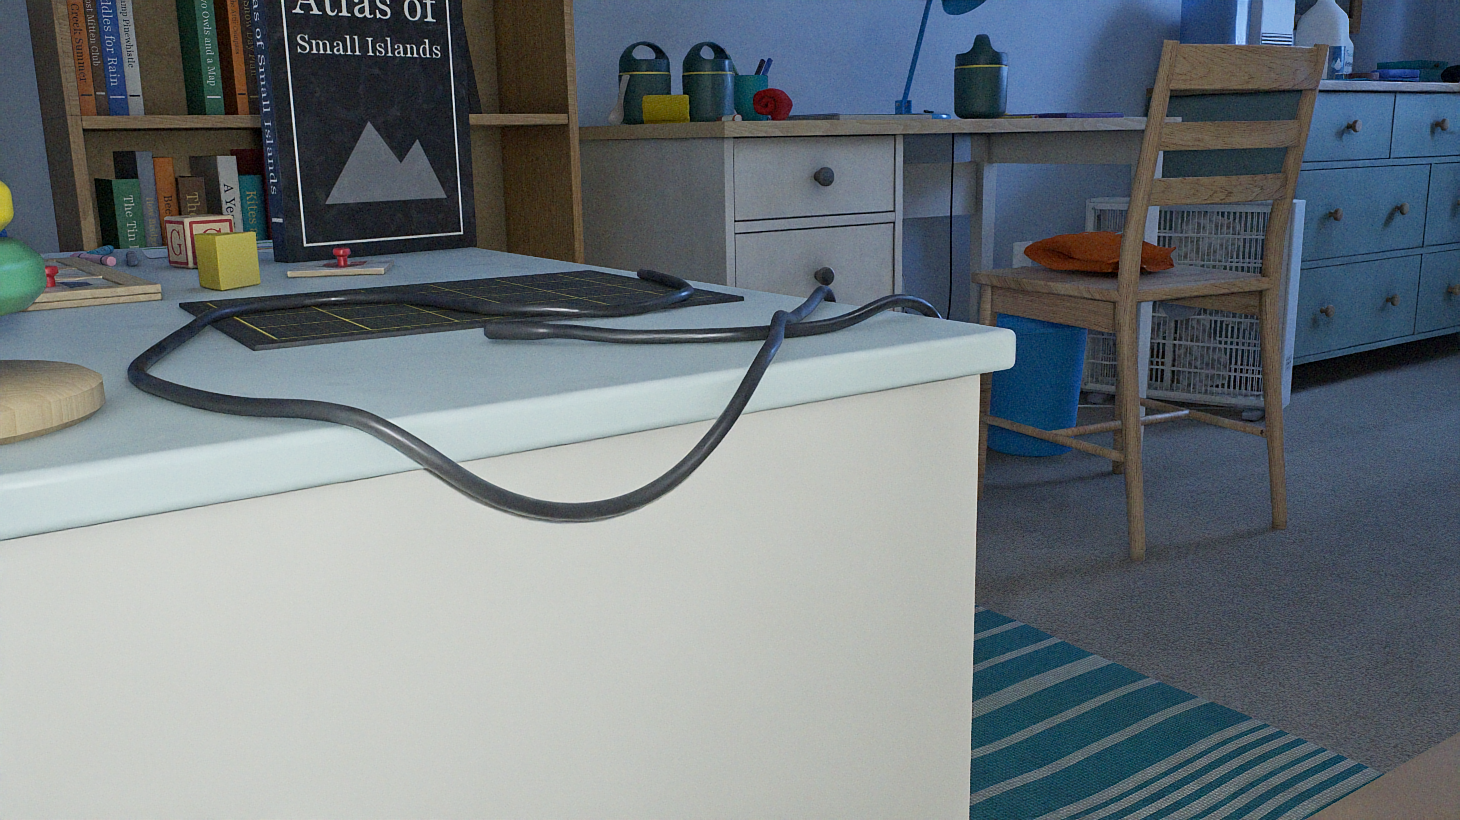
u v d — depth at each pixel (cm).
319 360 59.7
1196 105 335.2
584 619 53.7
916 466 63.8
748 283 210.9
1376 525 227.6
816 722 62.7
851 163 219.4
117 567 42.5
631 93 240.0
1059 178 334.5
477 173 237.5
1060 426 278.6
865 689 64.3
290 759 47.2
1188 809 132.4
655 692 56.6
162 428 45.8
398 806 50.1
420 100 116.9
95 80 175.3
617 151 232.4
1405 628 180.6
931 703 67.4
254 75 188.2
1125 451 210.1
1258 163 322.5
